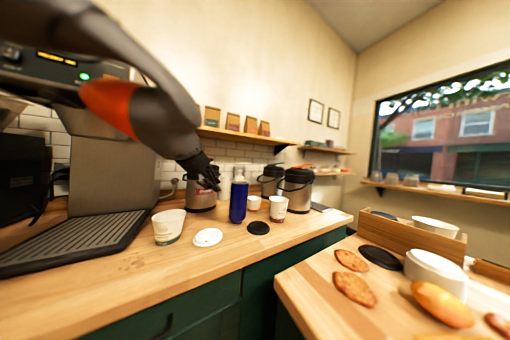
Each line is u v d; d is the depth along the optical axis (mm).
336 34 1462
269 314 424
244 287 366
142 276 268
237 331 360
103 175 478
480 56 974
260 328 408
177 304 276
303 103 1269
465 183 1026
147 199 550
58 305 210
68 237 341
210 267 299
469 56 1014
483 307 241
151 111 198
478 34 987
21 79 236
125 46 151
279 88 1106
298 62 1196
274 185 845
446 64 1105
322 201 1560
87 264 290
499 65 932
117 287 243
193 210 586
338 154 1616
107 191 487
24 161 443
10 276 254
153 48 670
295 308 227
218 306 325
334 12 1266
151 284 252
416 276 280
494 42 932
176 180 720
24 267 252
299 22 1167
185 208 605
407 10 1220
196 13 756
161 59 690
